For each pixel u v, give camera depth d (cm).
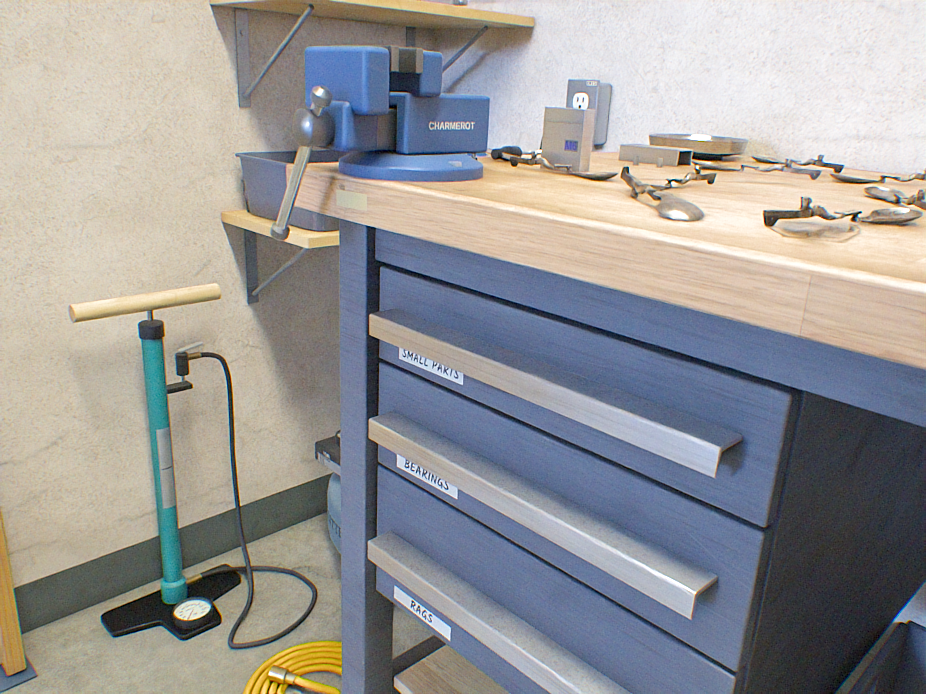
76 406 136.9
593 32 141.0
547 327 67.4
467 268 72.8
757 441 55.0
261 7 134.7
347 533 95.8
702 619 61.4
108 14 124.0
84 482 141.6
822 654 76.8
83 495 142.1
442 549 84.7
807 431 56.2
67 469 138.7
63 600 144.5
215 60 138.0
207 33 135.7
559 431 68.7
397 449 81.4
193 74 135.9
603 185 77.7
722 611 59.9
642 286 53.0
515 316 69.9
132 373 142.5
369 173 73.9
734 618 59.2
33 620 141.5
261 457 167.7
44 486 136.7
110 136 129.0
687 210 58.3
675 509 61.3
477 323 73.7
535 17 149.7
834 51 112.3
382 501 91.5
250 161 138.4
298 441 173.7
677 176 89.7
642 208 63.6
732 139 120.6
